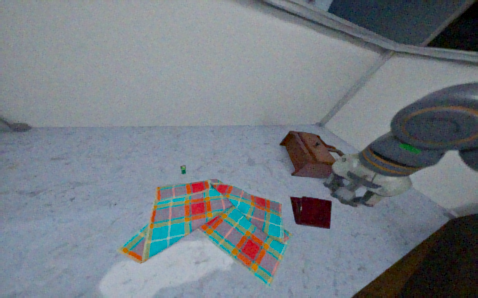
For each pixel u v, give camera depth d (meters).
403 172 0.171
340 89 0.838
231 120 0.781
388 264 0.387
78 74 0.433
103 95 0.498
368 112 0.818
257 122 0.859
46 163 0.420
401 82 0.689
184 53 0.469
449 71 0.568
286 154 0.697
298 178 0.581
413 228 0.498
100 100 0.508
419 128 0.129
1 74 0.385
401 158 0.157
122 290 0.260
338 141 0.926
